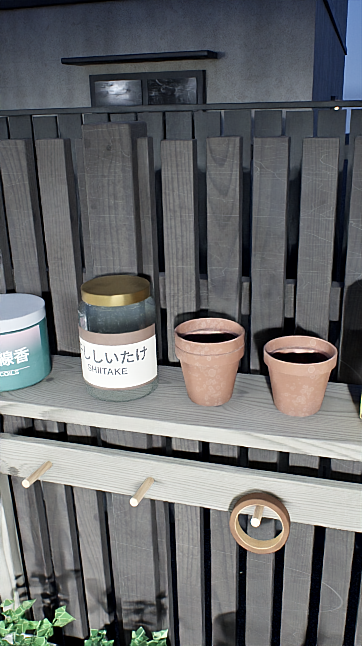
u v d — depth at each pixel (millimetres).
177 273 832
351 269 761
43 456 935
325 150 721
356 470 860
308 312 799
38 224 884
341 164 2377
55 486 1042
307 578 956
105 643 893
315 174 734
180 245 816
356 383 813
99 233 820
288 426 674
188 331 750
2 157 847
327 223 751
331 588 948
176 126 2512
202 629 1065
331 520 825
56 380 803
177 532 998
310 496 820
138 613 1062
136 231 808
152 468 881
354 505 806
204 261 2689
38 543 1103
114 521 1001
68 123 2643
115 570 1071
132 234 807
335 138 713
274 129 2403
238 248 796
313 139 721
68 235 860
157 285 864
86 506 1036
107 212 806
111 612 1133
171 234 814
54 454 927
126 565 1028
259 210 769
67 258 874
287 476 831
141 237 829
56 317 915
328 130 2347
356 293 770
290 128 2385
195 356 687
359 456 636
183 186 786
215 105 2417
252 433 664
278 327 818
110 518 1029
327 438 647
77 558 1111
